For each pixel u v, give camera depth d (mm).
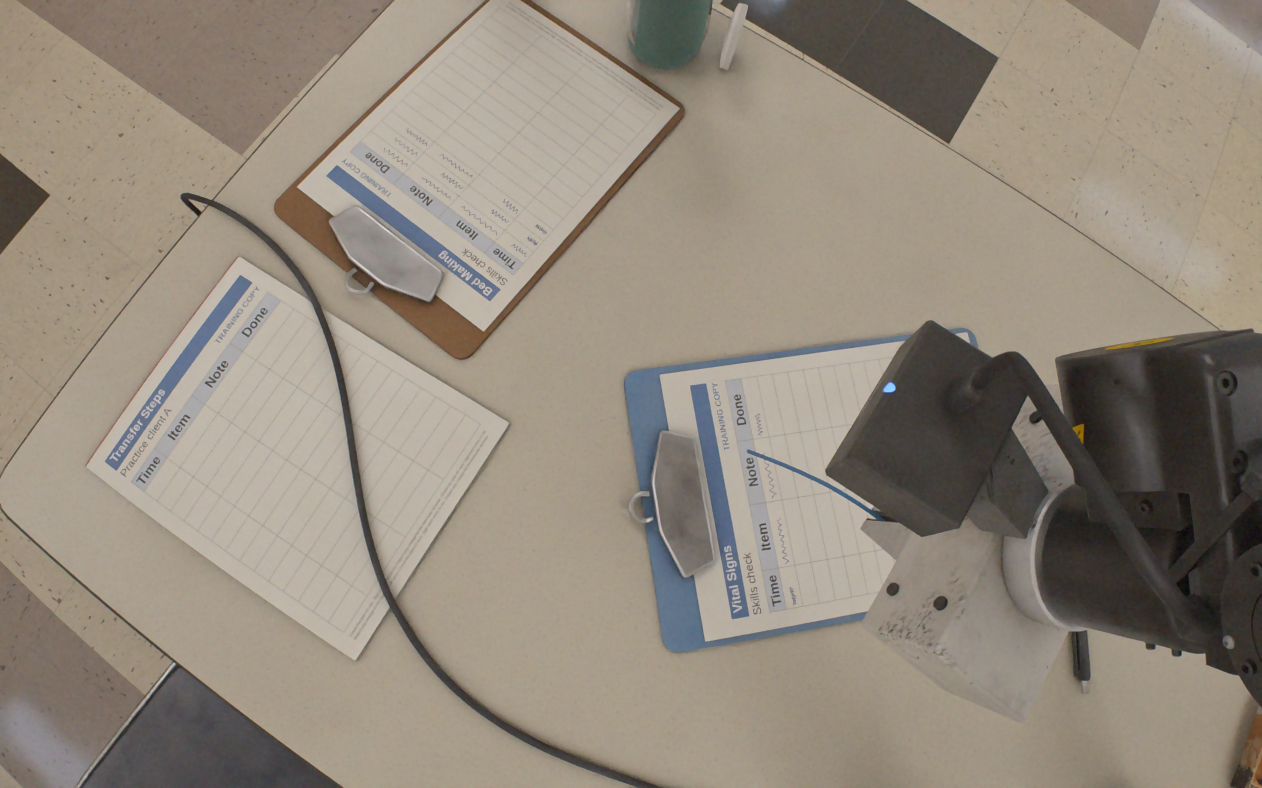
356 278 593
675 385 589
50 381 1274
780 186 645
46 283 1319
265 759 761
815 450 584
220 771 753
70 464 542
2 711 1124
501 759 517
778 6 1589
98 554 528
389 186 614
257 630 525
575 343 597
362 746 511
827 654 551
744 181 644
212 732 762
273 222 604
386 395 571
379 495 552
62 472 540
